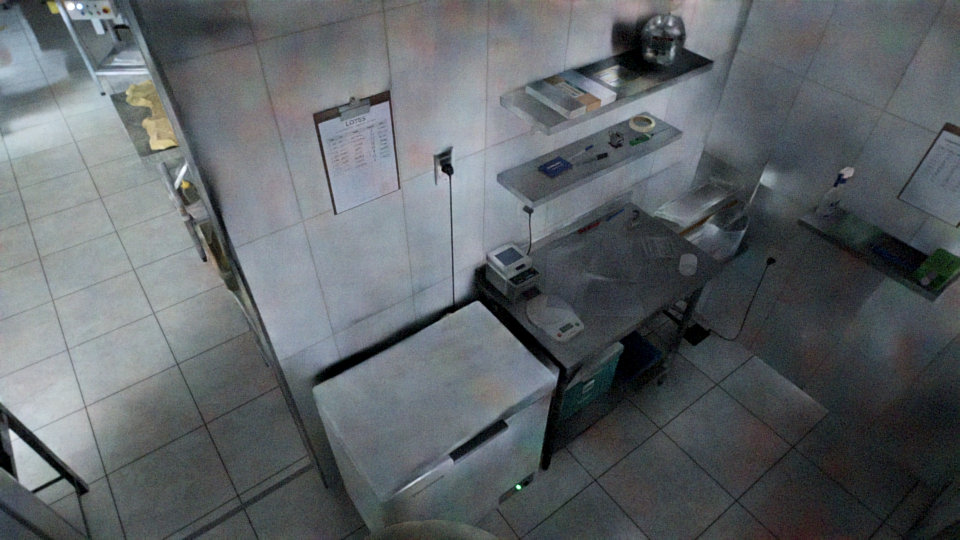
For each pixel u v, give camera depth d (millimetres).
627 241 2492
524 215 2275
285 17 1289
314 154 1542
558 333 2092
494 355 2075
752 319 3086
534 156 2109
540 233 2435
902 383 2552
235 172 1435
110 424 2814
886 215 2306
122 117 3228
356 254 1854
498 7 1623
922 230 2222
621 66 1982
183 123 1288
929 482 2649
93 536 2440
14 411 2856
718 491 2626
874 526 2525
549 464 2639
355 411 1903
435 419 1887
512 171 2053
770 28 2365
